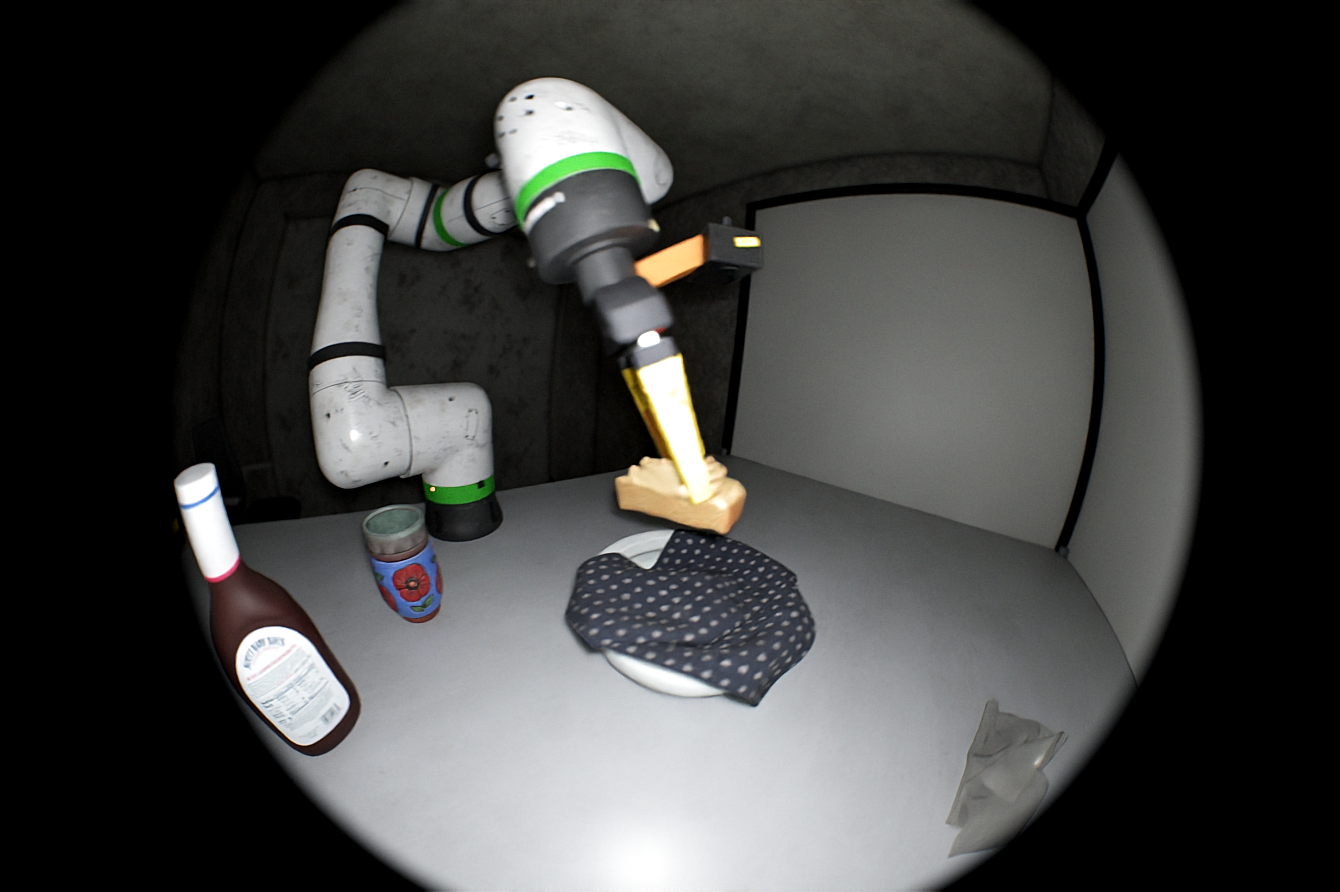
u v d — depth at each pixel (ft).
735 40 1.428
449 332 5.307
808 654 0.911
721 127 3.164
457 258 4.927
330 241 0.566
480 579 1.084
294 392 2.694
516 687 0.643
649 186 0.876
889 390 2.561
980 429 1.947
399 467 0.968
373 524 0.690
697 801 0.382
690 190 5.210
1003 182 1.616
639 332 0.532
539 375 7.257
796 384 3.257
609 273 0.630
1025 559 1.291
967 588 1.159
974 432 1.992
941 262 1.982
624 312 0.521
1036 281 1.294
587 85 2.217
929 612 1.044
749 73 1.959
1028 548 1.432
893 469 2.580
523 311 6.512
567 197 0.495
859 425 2.806
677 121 3.103
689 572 0.973
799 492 2.738
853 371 2.800
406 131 1.882
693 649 0.680
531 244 0.581
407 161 2.645
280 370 2.307
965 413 2.046
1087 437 1.072
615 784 0.412
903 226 2.158
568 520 1.780
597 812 0.320
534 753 0.446
